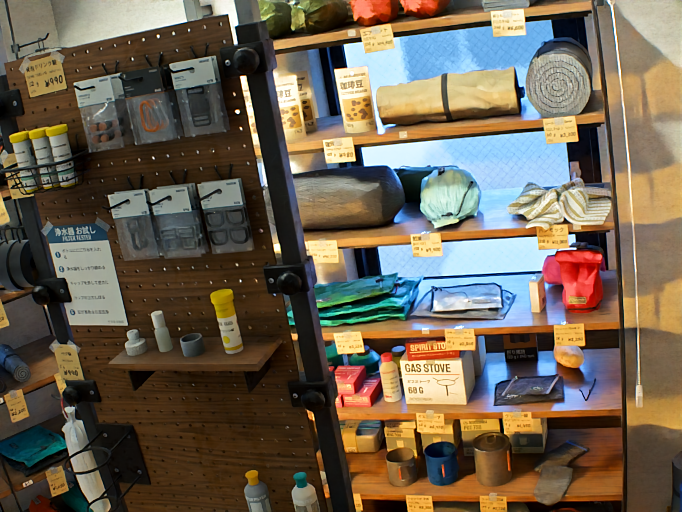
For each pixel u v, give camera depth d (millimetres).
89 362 1425
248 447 1381
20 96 1279
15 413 2265
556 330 1931
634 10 2017
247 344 1271
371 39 1829
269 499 1351
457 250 2550
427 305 2128
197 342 1258
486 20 1738
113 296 1356
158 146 1235
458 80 1867
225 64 1150
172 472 1455
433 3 1788
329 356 2394
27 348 2563
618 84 2098
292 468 1368
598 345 2352
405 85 1916
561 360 2184
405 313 2117
